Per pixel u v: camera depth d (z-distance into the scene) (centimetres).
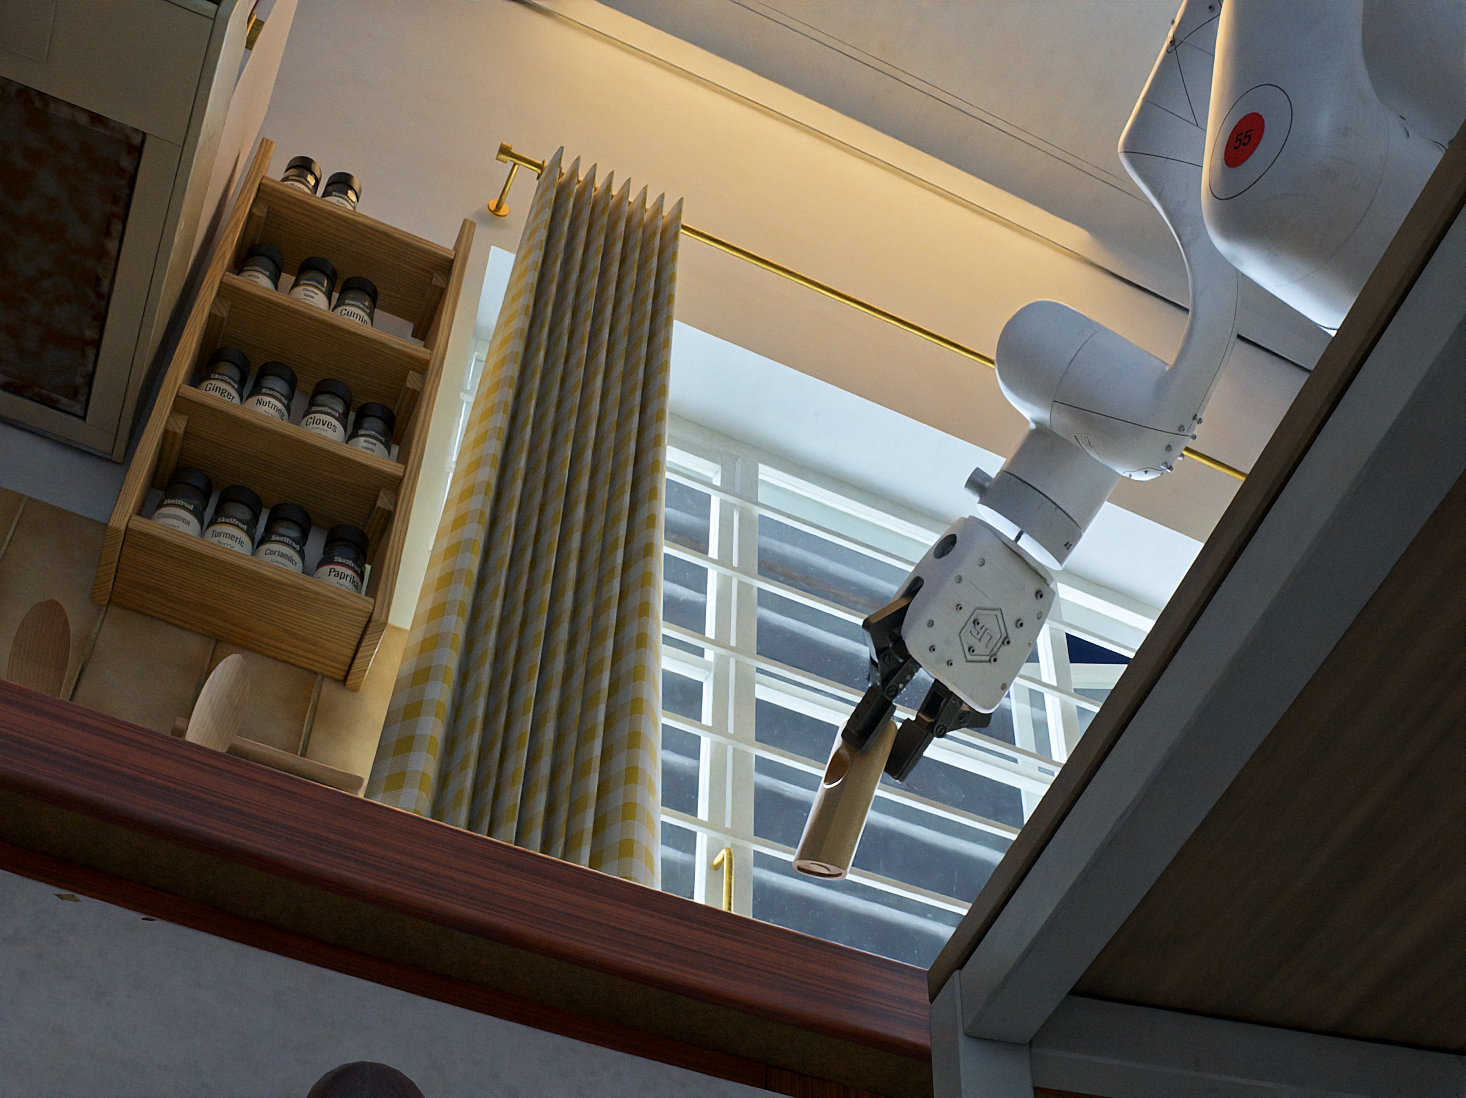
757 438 211.2
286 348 157.7
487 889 64.8
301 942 65.0
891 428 209.2
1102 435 103.2
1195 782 50.5
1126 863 53.6
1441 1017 66.1
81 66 118.2
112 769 60.5
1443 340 38.7
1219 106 73.3
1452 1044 67.7
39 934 58.2
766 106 239.6
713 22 238.5
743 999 67.1
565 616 147.8
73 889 61.8
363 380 160.2
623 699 147.0
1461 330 38.1
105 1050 56.8
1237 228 69.4
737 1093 67.6
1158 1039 64.3
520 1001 67.8
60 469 143.7
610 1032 68.8
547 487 159.9
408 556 156.2
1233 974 63.9
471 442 158.5
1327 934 61.8
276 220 166.5
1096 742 54.7
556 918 65.4
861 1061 71.1
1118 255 259.6
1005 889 60.3
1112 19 236.8
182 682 135.1
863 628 111.1
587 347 175.4
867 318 217.9
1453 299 38.5
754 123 237.1
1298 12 70.0
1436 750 53.8
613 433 163.8
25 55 117.2
